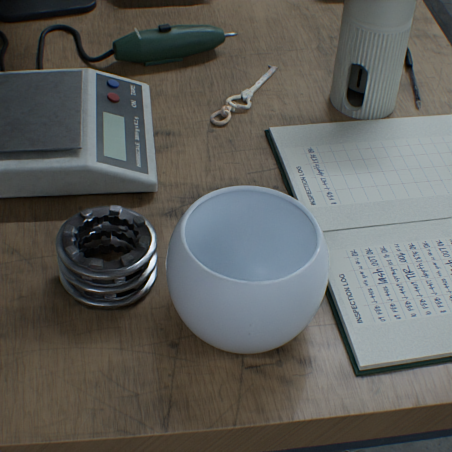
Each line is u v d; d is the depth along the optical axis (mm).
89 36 1143
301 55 1135
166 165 963
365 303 820
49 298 818
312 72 1108
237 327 720
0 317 798
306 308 731
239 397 751
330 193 927
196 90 1066
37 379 751
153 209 912
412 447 1602
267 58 1125
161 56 1087
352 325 800
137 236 809
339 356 788
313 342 798
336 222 901
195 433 726
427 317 811
